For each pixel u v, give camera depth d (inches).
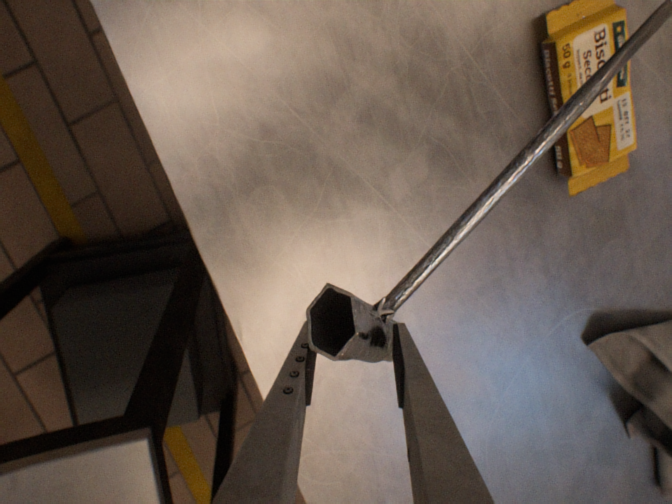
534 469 18.20
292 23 13.21
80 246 45.78
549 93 14.61
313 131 13.96
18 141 42.91
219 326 44.32
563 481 18.57
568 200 15.91
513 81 14.68
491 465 17.81
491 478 17.94
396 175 14.69
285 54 13.36
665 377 17.12
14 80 41.85
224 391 45.26
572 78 13.88
